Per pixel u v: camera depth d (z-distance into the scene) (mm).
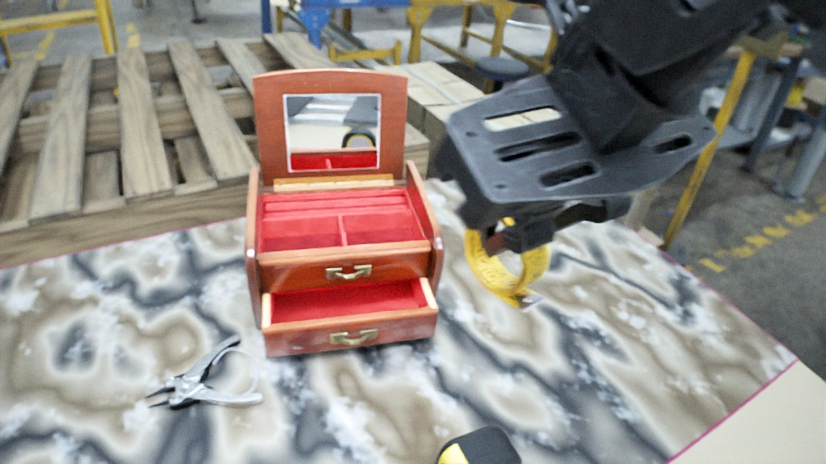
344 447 510
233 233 797
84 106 1132
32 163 1157
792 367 646
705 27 133
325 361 602
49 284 658
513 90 201
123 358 572
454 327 668
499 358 629
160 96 1634
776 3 119
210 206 925
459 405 566
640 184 196
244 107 1341
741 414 577
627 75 171
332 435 521
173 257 735
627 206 248
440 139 1609
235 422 521
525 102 200
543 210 206
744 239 2436
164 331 615
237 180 922
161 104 1221
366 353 618
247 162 965
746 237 2454
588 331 682
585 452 526
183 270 713
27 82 1246
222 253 753
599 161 195
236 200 946
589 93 193
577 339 668
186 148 1249
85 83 1257
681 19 137
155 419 511
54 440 472
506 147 185
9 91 1189
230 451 492
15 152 1088
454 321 677
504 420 554
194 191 892
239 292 687
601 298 742
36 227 769
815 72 3025
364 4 2954
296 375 581
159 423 508
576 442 536
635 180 196
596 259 823
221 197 926
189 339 609
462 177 181
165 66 1603
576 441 537
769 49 1635
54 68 1422
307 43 1694
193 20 5028
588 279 778
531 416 561
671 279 795
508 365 621
